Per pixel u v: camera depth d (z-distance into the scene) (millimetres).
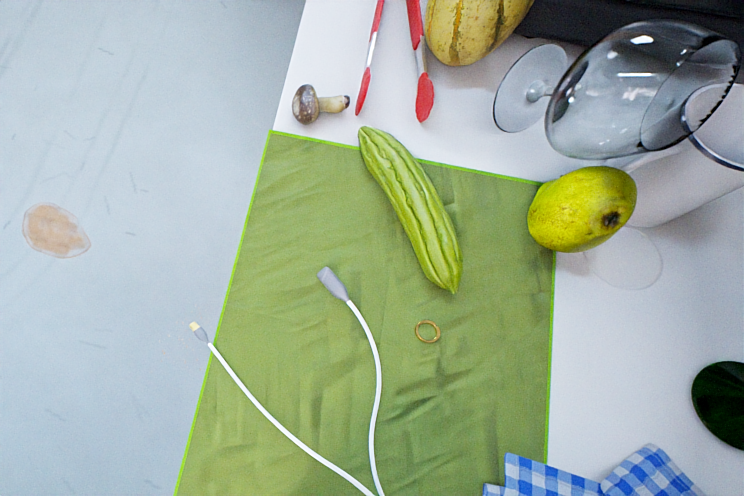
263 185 414
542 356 359
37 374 1150
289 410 354
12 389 1141
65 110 1392
